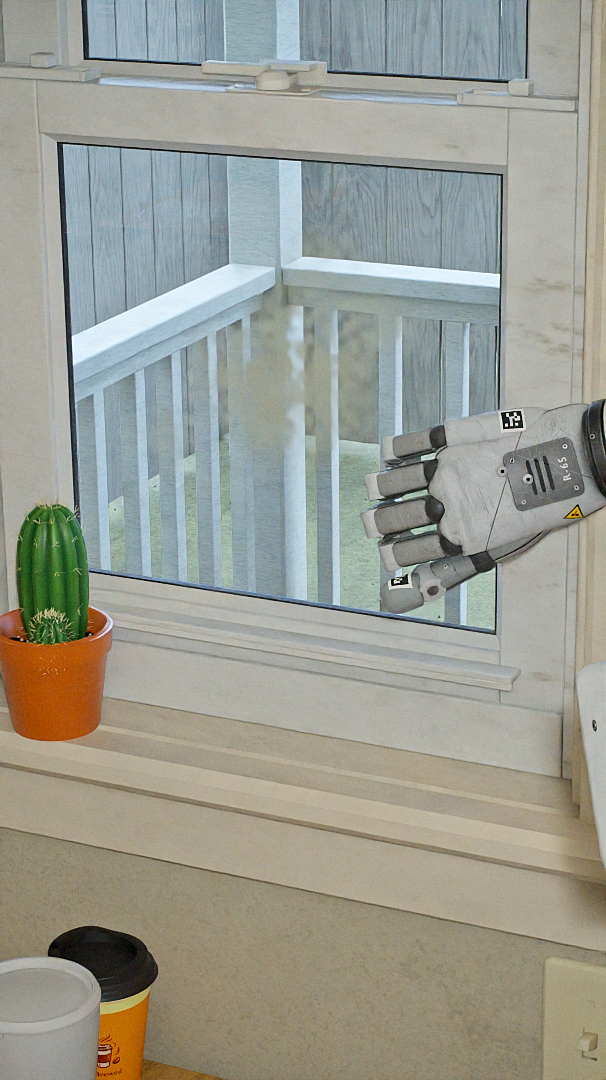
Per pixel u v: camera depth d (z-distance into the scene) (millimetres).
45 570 1652
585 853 1522
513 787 1602
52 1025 1512
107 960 1676
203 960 1734
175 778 1640
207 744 1674
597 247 1428
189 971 1743
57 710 1671
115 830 1711
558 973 1602
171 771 1643
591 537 1487
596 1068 1613
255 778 1620
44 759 1682
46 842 1763
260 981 1718
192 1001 1750
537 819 1556
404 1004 1671
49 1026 1511
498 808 1572
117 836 1711
